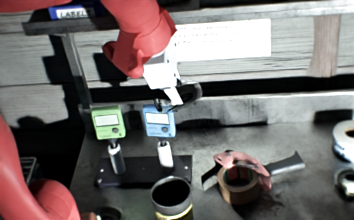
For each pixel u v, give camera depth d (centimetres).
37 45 150.7
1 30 148.3
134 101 149.4
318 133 144.6
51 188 92.9
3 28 147.8
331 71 147.8
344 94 141.2
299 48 145.1
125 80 156.6
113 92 159.9
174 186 124.7
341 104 143.5
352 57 145.7
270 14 104.4
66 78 157.7
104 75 155.9
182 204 116.6
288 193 129.7
